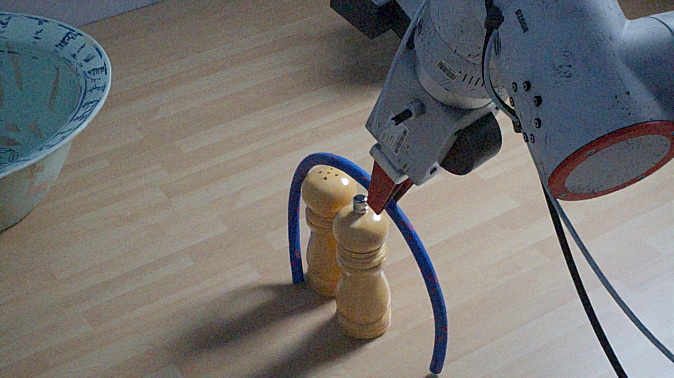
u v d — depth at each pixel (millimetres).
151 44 1477
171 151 1268
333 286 1047
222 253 1115
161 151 1268
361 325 998
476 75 702
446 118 747
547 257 1090
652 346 986
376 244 945
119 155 1265
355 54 1434
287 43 1465
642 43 599
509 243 1110
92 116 1098
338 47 1451
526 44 609
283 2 1563
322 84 1376
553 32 601
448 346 995
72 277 1093
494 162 1226
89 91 1155
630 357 976
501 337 1002
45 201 1198
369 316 990
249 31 1497
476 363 977
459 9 670
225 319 1035
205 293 1066
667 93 594
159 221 1162
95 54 1207
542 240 1112
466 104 743
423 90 752
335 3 778
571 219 1138
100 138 1295
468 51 687
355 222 941
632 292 1044
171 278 1086
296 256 1062
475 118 765
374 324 999
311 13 1532
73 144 1287
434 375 967
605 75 585
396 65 762
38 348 1013
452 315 1028
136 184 1217
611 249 1097
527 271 1075
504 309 1032
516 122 631
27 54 1263
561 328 1009
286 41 1470
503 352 987
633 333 1000
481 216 1148
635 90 583
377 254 961
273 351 999
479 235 1122
